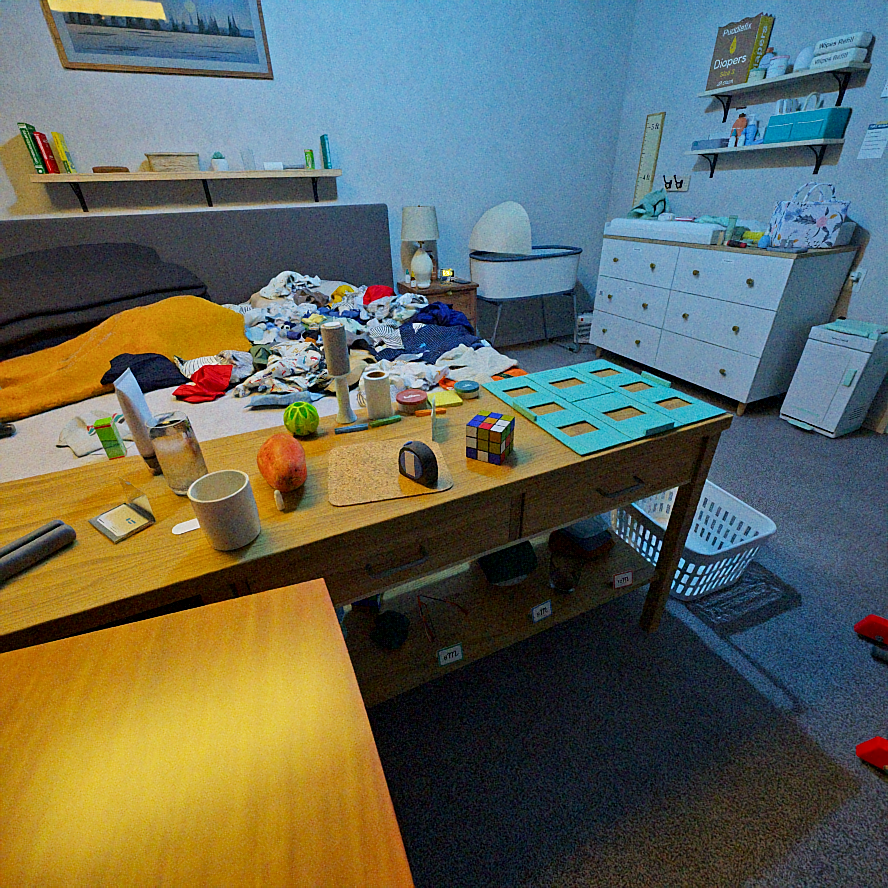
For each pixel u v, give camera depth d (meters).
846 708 1.154
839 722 1.125
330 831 0.348
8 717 0.433
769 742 1.090
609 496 0.917
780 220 2.216
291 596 0.552
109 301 1.995
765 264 2.217
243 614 0.531
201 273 2.623
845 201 2.089
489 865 0.908
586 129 3.294
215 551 0.662
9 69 2.052
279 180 2.663
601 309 3.292
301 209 2.688
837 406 2.251
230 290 2.723
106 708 0.438
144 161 2.381
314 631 0.507
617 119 3.358
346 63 2.546
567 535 1.296
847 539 1.687
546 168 3.302
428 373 1.557
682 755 1.071
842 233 2.244
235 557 0.650
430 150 2.927
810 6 2.232
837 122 2.171
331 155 2.714
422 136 2.871
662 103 3.044
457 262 3.343
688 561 1.362
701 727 1.124
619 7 3.011
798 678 1.227
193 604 1.170
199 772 0.387
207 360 1.787
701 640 1.336
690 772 1.040
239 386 1.572
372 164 2.826
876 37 2.048
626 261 2.986
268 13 2.322
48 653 0.493
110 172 2.254
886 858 0.900
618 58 3.159
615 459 0.888
